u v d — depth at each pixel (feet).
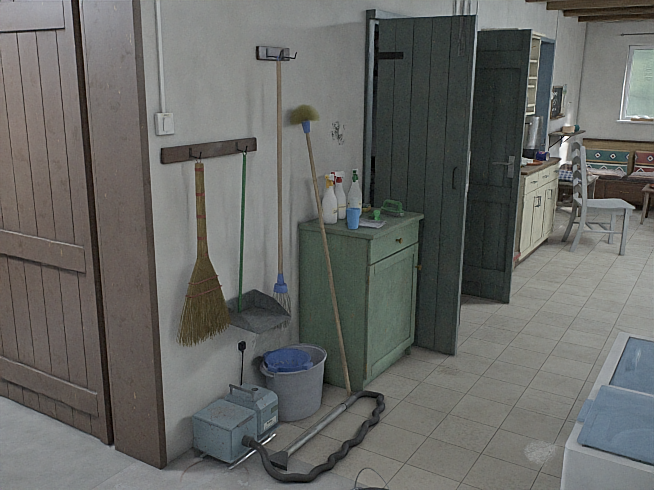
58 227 9.047
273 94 9.894
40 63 8.526
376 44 22.182
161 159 8.094
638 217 25.503
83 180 8.467
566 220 24.859
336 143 11.684
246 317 9.724
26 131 8.989
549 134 25.125
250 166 9.657
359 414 10.350
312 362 10.895
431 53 11.536
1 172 9.509
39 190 9.106
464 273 15.920
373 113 22.779
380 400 10.592
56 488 8.431
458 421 10.159
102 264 8.599
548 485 8.569
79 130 8.305
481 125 14.993
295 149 10.602
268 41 9.612
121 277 8.445
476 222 15.540
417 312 12.766
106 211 8.334
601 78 28.521
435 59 11.518
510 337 13.496
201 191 8.454
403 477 8.718
